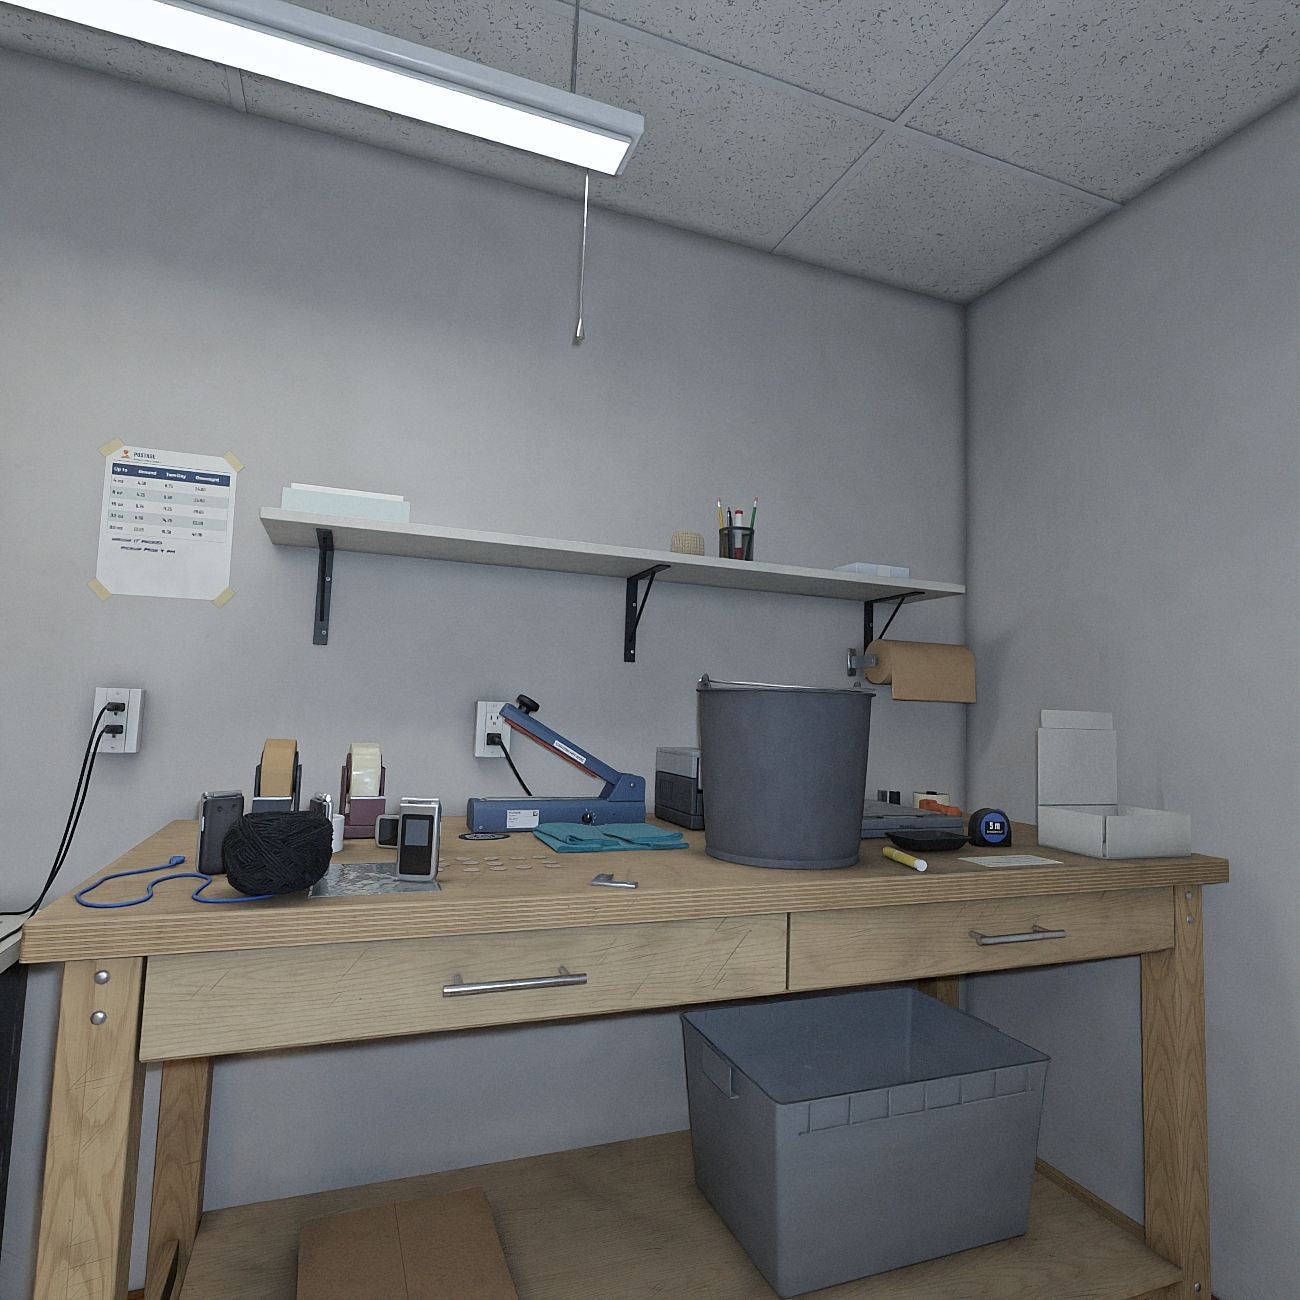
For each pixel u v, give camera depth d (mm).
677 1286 1264
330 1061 1541
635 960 1030
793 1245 1244
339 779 1583
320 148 1655
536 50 1434
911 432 2166
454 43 1425
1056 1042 1831
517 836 1410
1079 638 1843
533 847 1303
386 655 1632
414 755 1638
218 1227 1367
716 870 1161
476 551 1576
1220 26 1336
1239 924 1477
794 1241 1244
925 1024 1731
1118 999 1694
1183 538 1625
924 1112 1325
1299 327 1445
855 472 2089
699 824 1550
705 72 1471
